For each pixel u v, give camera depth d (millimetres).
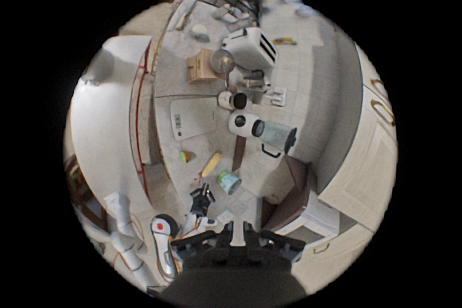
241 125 497
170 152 378
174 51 175
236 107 391
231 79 425
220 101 416
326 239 136
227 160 736
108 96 125
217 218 663
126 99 216
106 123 169
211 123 458
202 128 433
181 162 443
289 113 497
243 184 1011
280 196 712
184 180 503
